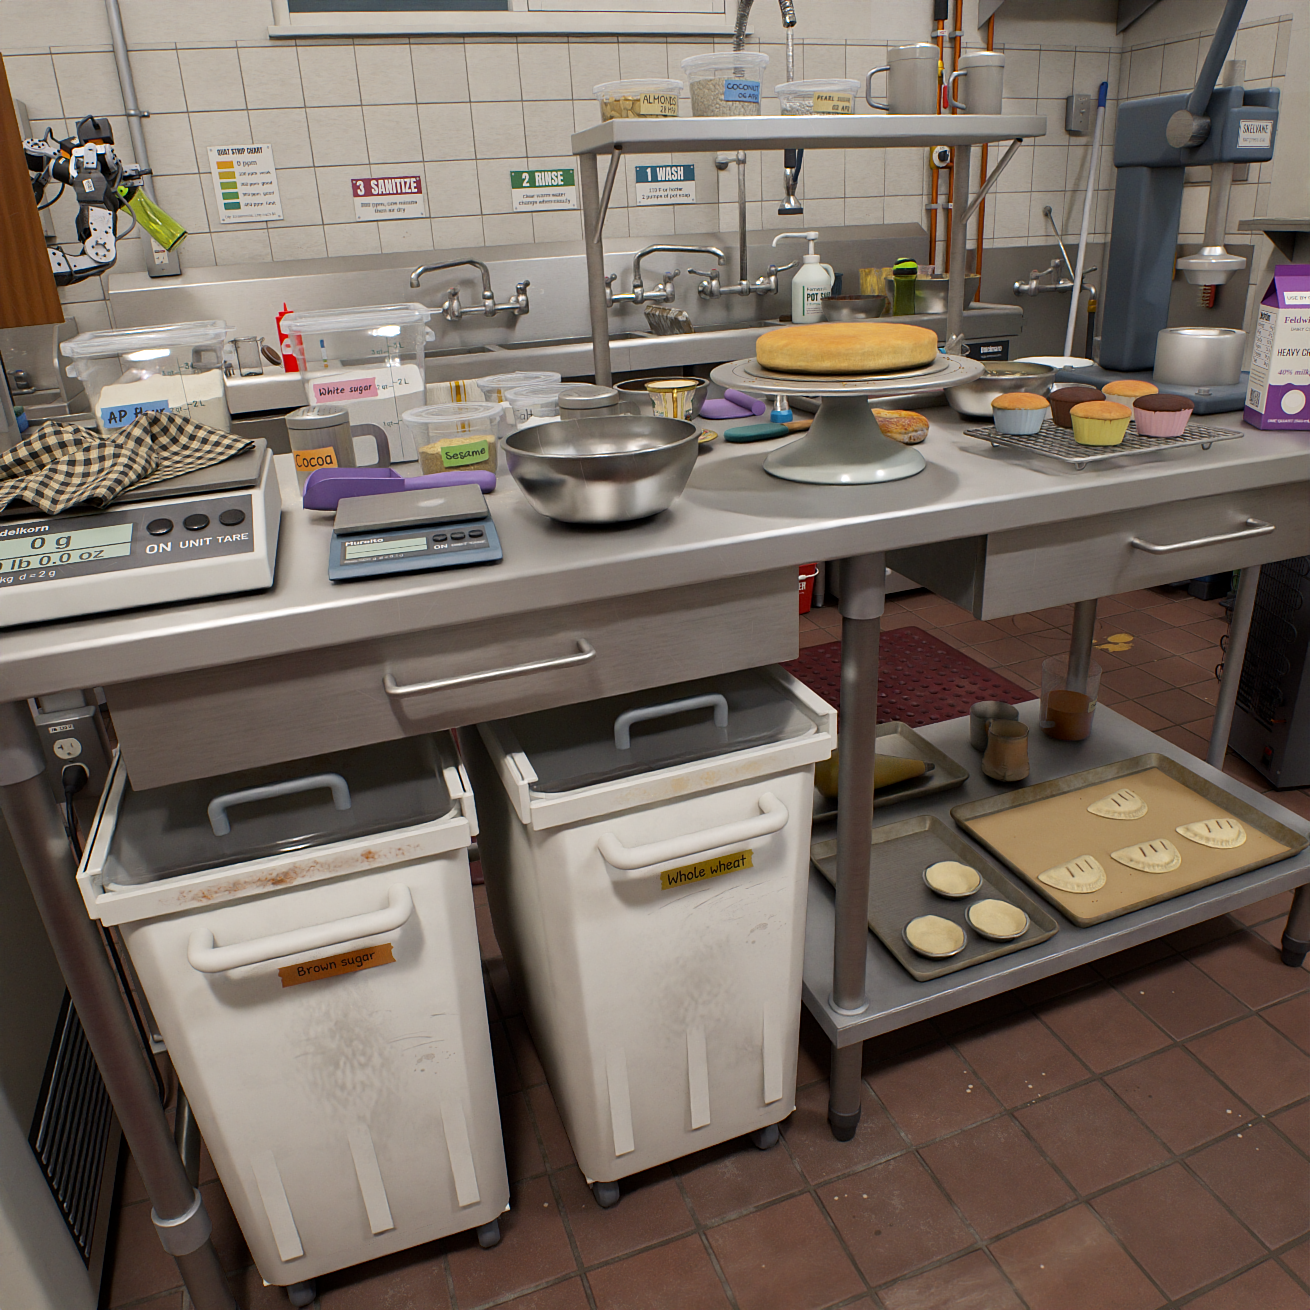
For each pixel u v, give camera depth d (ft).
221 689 2.781
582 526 3.274
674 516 3.329
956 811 5.485
